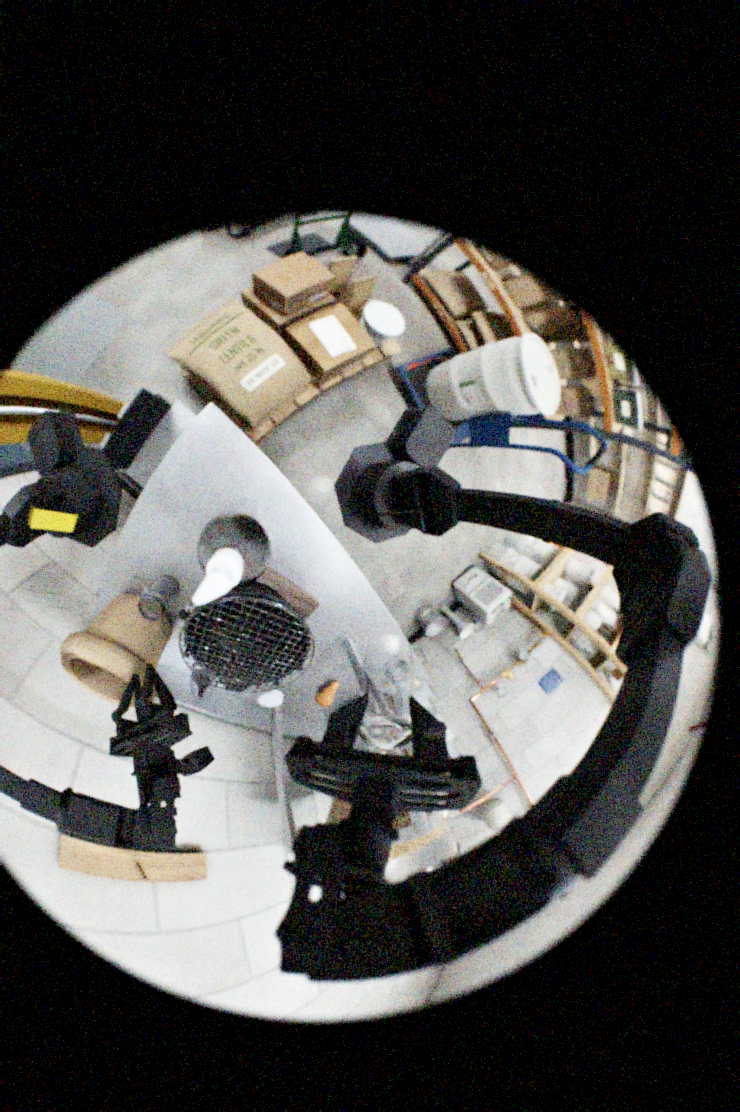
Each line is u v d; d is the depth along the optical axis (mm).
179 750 394
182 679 526
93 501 187
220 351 298
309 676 672
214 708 561
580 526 81
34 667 166
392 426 865
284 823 338
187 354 269
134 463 595
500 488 1192
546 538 120
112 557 286
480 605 1445
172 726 157
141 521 270
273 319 259
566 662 905
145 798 112
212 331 228
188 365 307
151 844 77
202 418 201
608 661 513
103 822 54
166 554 325
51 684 193
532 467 1048
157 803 112
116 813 69
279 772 443
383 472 256
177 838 226
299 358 448
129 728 168
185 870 169
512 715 1070
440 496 205
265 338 307
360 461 295
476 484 1159
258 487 300
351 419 821
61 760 139
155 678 211
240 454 257
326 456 946
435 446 252
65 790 51
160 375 409
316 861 57
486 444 584
